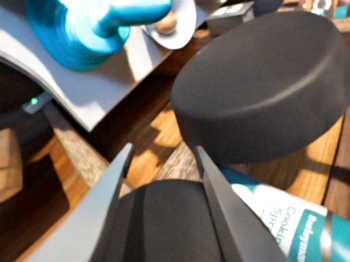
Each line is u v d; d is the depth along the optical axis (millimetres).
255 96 163
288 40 203
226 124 169
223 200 95
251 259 62
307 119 154
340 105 159
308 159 316
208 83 224
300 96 149
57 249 59
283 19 250
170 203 137
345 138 309
